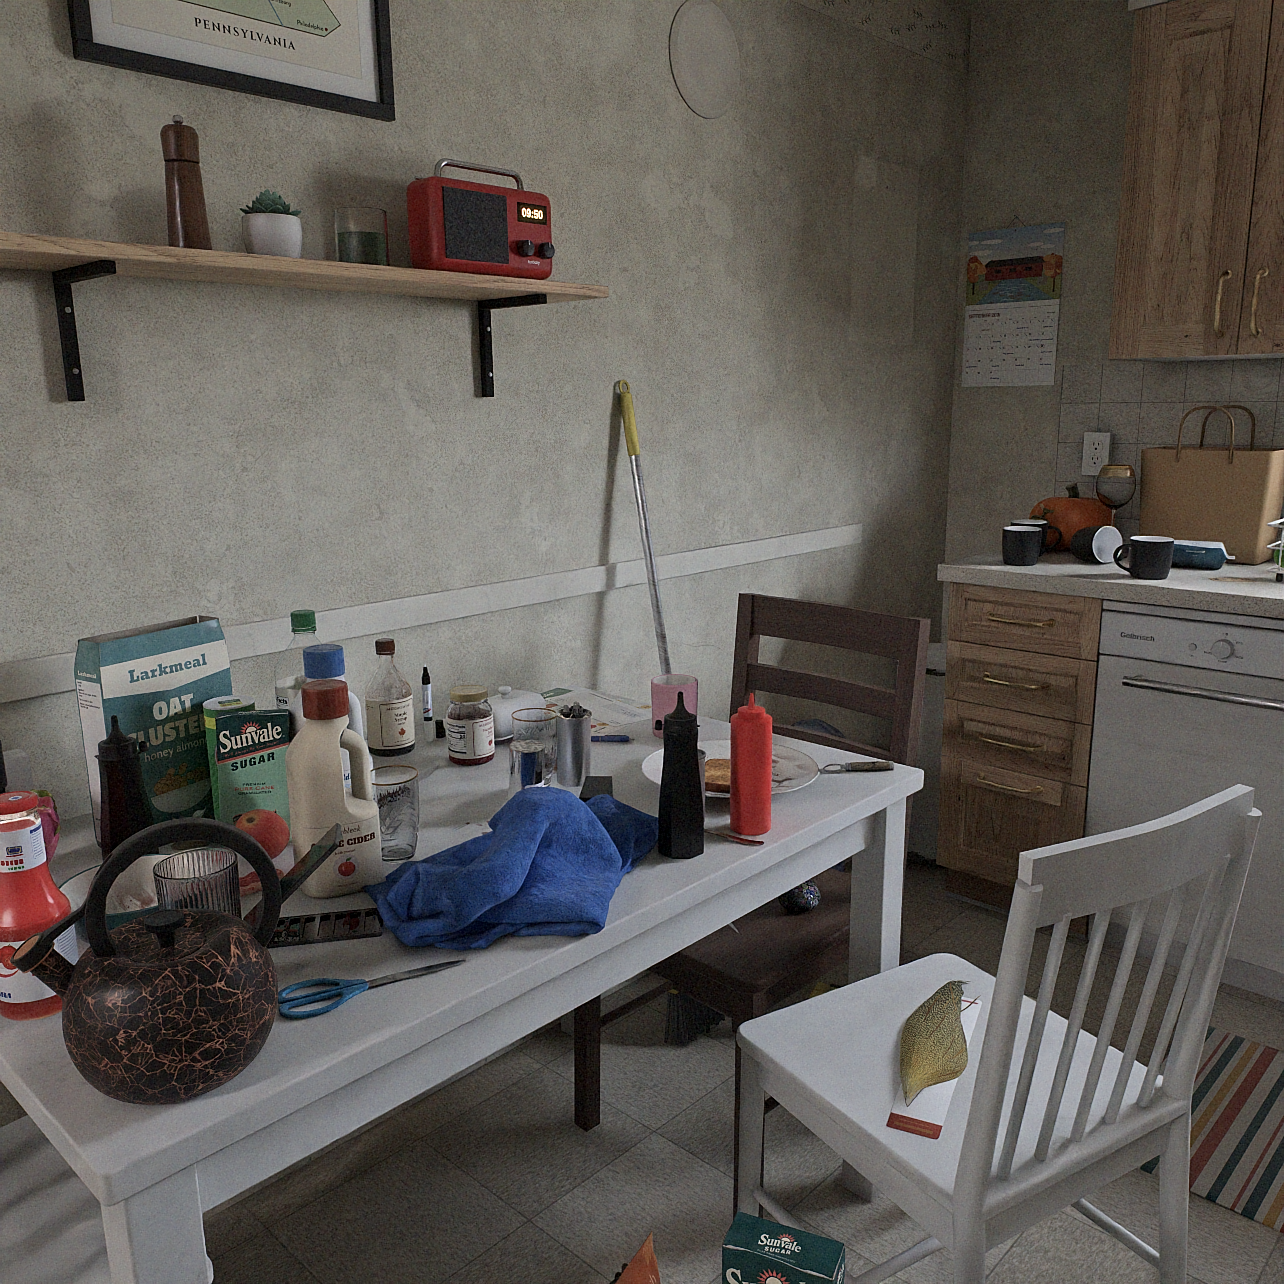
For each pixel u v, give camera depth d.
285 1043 1.005
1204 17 2.366
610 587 2.311
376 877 1.319
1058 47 2.907
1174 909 1.222
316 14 1.674
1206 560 2.550
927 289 3.088
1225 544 2.641
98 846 1.461
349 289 1.751
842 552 2.964
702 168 2.353
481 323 1.977
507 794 1.634
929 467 3.238
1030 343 3.084
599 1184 1.892
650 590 2.295
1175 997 1.306
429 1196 1.869
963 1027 1.538
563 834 1.275
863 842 1.686
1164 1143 1.386
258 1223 1.813
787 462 2.725
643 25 2.172
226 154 1.614
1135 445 2.939
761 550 2.676
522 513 2.125
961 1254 1.208
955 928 2.782
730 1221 1.803
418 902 1.197
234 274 1.529
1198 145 2.416
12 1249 1.157
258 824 1.379
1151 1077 1.346
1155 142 2.473
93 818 1.449
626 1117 2.068
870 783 1.658
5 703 1.502
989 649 2.690
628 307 2.252
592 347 2.196
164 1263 0.905
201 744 1.513
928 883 3.041
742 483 2.607
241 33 1.596
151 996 0.881
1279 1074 2.161
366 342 1.826
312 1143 1.019
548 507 2.171
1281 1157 1.927
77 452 1.523
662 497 2.410
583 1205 1.843
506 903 1.201
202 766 1.519
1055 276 3.006
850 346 2.852
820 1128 1.421
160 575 1.632
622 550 2.342
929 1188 1.239
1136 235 2.533
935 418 3.223
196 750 1.508
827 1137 1.410
